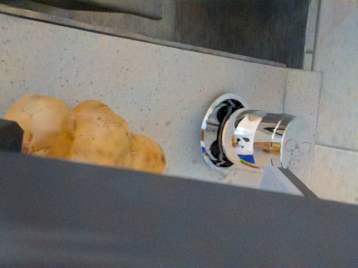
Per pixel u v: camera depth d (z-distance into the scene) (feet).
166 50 1.086
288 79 1.598
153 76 1.063
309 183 1.594
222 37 1.744
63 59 0.868
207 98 1.245
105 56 0.944
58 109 0.753
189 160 1.221
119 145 0.867
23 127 0.723
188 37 1.831
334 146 1.546
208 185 0.185
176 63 1.121
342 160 1.534
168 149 1.144
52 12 1.425
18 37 0.795
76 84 0.898
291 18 1.582
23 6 1.353
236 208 0.172
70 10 1.473
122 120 0.899
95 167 0.171
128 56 0.993
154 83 1.069
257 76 1.445
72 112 0.789
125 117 1.011
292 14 1.579
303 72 1.566
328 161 1.561
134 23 1.691
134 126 1.037
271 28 1.627
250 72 1.407
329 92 1.541
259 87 1.465
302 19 1.560
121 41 0.972
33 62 0.822
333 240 0.170
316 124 1.565
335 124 1.538
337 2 1.504
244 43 1.693
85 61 0.907
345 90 1.510
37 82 0.833
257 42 1.662
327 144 1.559
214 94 1.269
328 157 1.560
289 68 1.616
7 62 0.786
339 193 1.549
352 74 1.494
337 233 0.177
